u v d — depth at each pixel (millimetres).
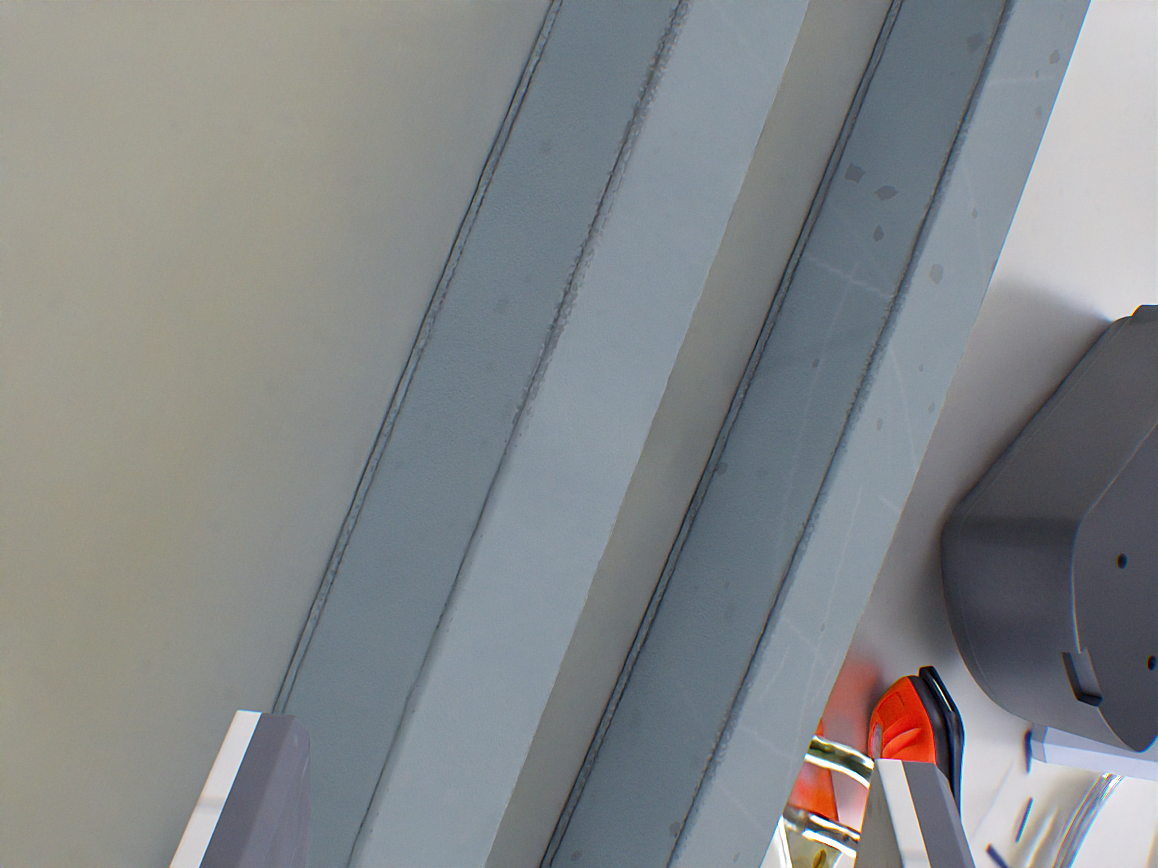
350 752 375
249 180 359
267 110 358
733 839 468
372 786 369
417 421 393
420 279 399
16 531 335
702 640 471
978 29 491
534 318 383
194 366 358
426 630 373
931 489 587
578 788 476
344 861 367
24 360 329
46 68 319
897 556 579
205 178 351
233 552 376
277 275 369
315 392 384
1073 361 646
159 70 337
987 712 654
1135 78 641
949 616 599
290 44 359
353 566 391
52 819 354
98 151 331
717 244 410
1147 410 589
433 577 377
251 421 372
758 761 469
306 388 382
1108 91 626
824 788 572
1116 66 628
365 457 398
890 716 572
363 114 377
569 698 469
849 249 490
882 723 573
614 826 465
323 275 378
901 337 477
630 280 390
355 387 392
